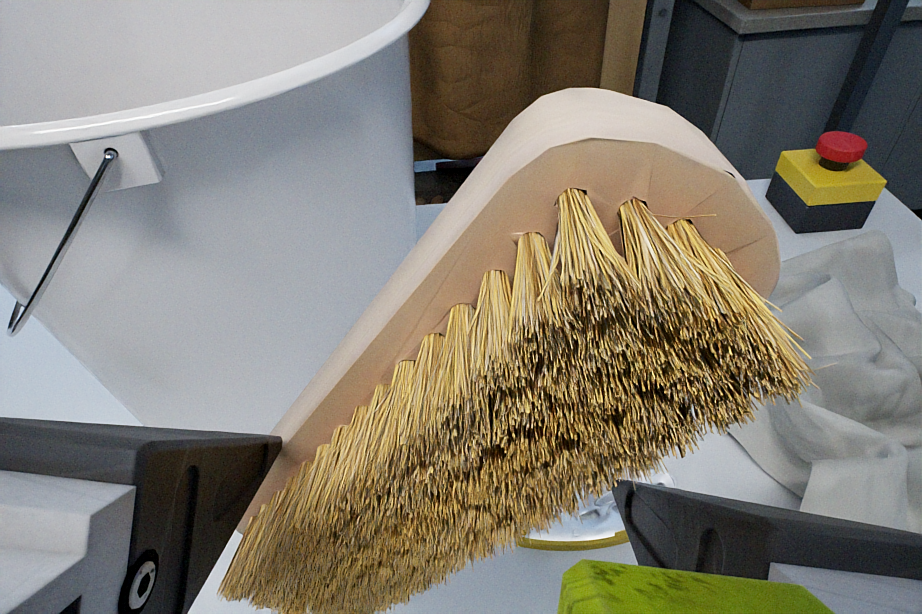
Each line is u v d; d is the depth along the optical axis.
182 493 0.076
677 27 1.197
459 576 0.326
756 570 0.069
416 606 0.315
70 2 0.346
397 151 0.289
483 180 0.083
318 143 0.232
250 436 0.105
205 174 0.210
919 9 0.951
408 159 0.312
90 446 0.063
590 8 0.933
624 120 0.075
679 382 0.077
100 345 0.270
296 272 0.263
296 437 0.122
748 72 1.018
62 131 0.174
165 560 0.072
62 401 0.432
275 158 0.222
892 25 0.850
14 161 0.189
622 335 0.071
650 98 1.122
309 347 0.300
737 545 0.073
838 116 0.955
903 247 0.524
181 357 0.273
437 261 0.086
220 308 0.256
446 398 0.080
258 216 0.233
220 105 0.186
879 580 0.066
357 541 0.114
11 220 0.209
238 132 0.206
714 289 0.067
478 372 0.076
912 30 0.995
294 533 0.115
